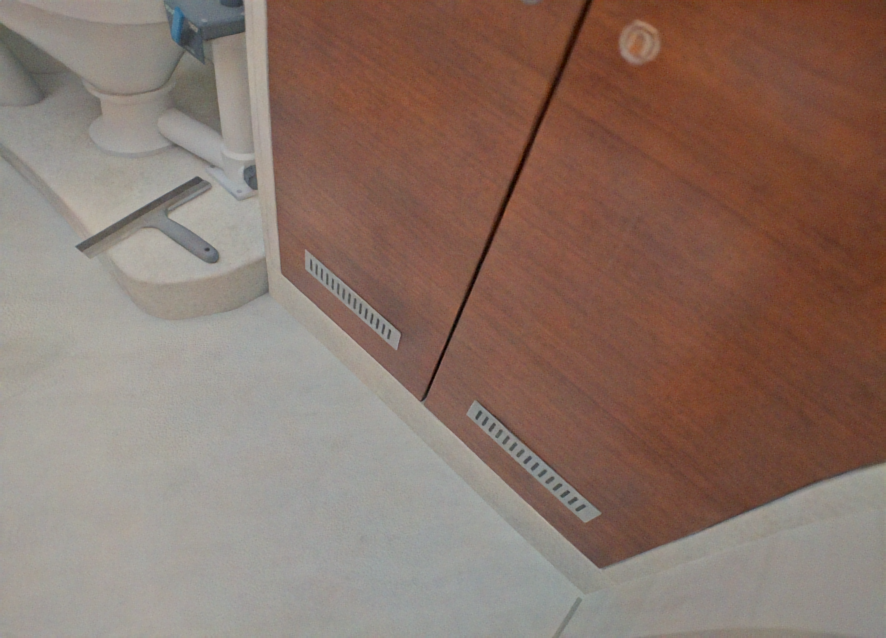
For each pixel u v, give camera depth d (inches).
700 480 17.19
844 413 12.44
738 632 14.03
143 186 33.76
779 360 12.96
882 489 12.93
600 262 15.13
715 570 17.78
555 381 19.56
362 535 27.15
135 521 24.69
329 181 22.67
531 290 17.73
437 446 30.40
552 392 20.06
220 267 31.08
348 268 25.87
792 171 10.47
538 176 14.97
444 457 30.56
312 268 28.51
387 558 26.72
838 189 10.05
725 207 11.88
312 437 29.88
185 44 26.15
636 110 12.07
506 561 28.10
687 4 10.10
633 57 11.40
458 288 20.52
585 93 12.69
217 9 26.02
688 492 17.91
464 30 14.00
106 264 32.18
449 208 18.30
